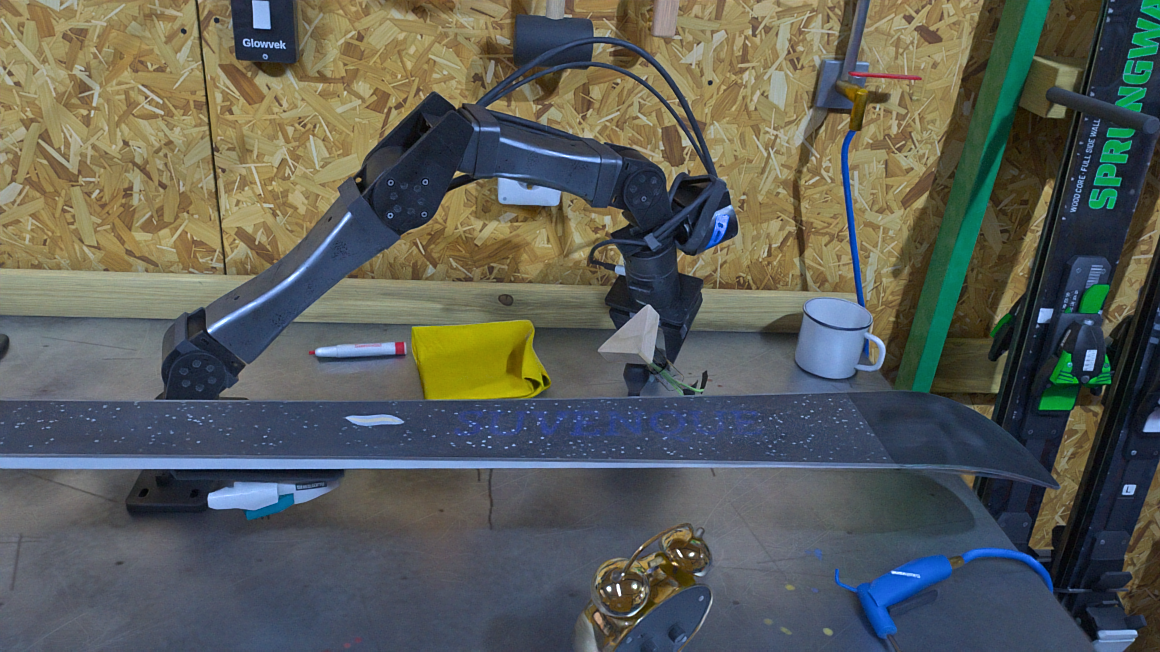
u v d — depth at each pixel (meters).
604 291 1.236
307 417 0.777
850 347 1.166
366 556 0.829
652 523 0.903
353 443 0.749
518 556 0.845
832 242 1.287
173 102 1.101
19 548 0.802
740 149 1.206
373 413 0.790
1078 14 1.168
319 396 1.056
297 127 1.131
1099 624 1.269
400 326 1.223
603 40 0.947
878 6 1.136
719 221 1.009
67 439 0.724
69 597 0.757
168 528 0.840
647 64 1.140
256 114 1.118
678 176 1.007
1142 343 1.193
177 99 1.100
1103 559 1.300
